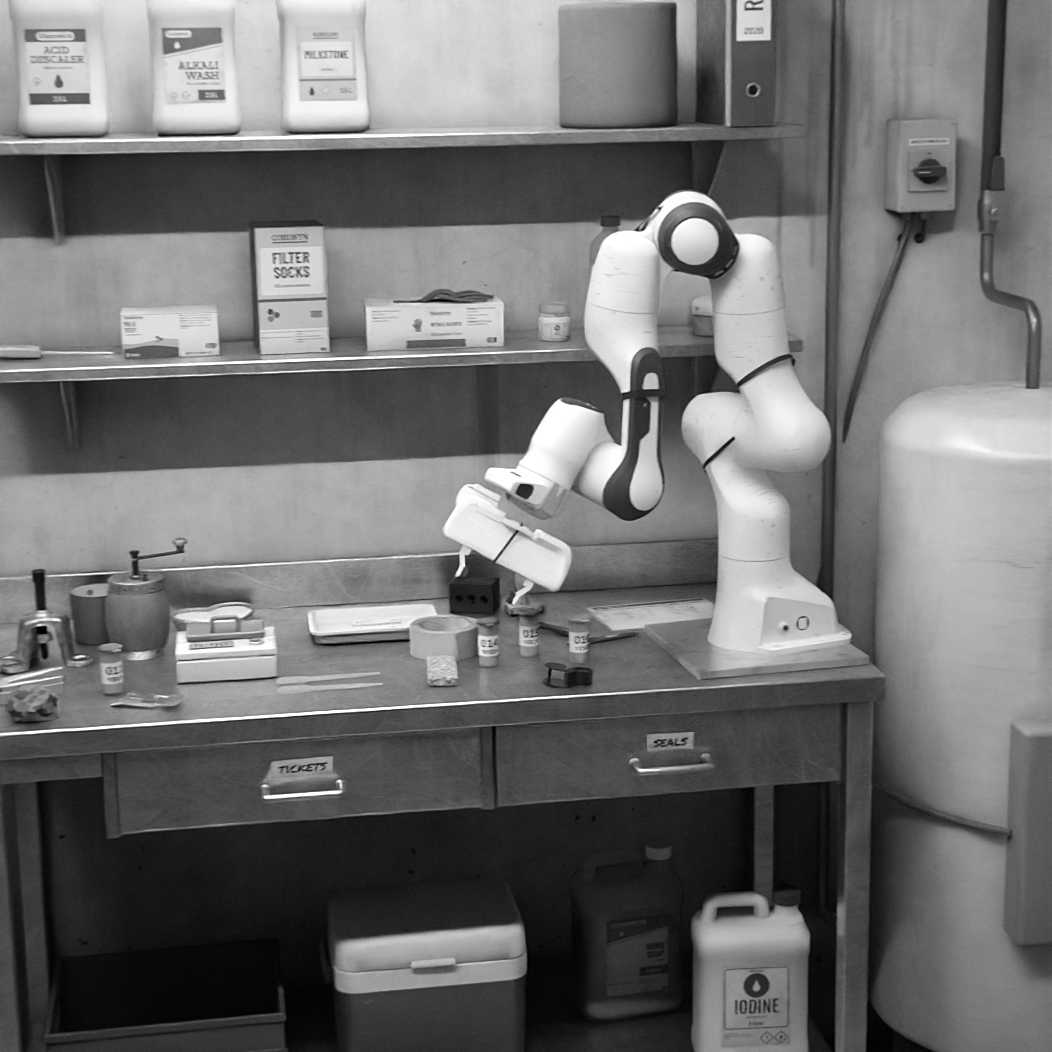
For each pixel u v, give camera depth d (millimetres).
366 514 3546
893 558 3388
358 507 3541
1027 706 3273
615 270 3067
